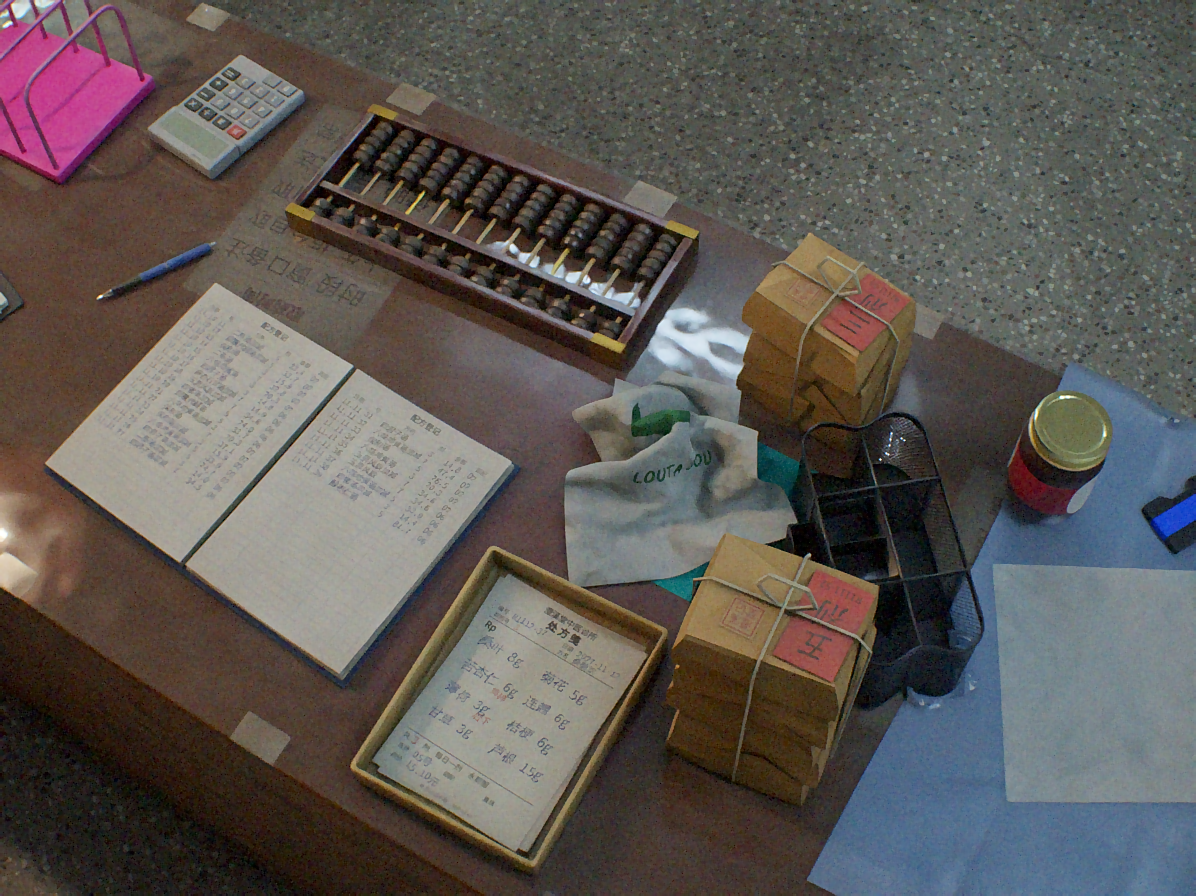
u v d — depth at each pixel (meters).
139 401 1.423
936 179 2.812
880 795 1.220
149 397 1.425
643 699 1.271
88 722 1.906
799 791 1.188
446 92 2.958
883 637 1.292
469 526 1.357
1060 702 1.253
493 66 2.991
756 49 2.999
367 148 1.564
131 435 1.403
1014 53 2.987
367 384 1.424
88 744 2.187
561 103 2.932
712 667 1.039
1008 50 2.992
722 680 1.050
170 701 1.288
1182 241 2.728
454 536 1.345
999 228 2.748
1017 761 1.228
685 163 2.843
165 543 1.342
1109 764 1.223
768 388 1.390
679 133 2.883
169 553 1.336
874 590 1.040
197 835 2.194
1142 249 2.719
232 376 1.434
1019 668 1.270
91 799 2.224
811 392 1.342
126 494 1.370
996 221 2.757
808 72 2.963
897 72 2.960
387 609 1.305
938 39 3.009
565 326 1.434
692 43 3.012
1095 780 1.217
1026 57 2.981
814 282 1.299
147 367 1.443
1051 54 2.986
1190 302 2.654
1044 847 1.190
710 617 1.029
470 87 2.963
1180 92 2.931
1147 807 1.203
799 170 2.829
